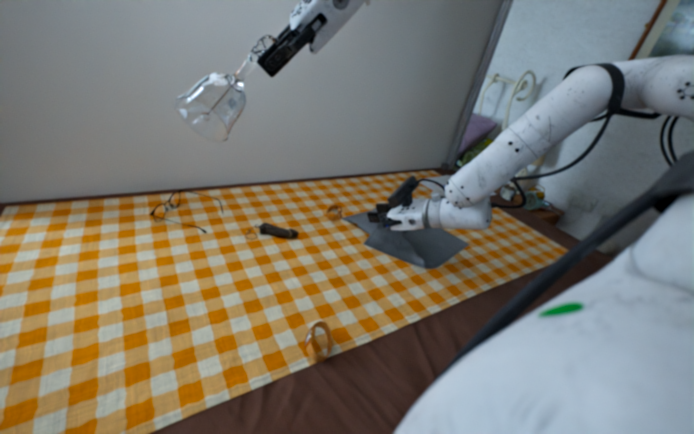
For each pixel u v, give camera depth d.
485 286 0.831
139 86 0.803
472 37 1.277
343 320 0.651
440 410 0.080
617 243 1.779
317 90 1.053
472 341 0.142
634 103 0.575
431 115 1.382
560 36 1.885
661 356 0.063
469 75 1.376
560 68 1.906
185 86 0.854
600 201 1.821
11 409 0.424
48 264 0.642
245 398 0.489
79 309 0.568
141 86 0.805
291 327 0.614
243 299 0.652
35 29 0.664
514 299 0.137
